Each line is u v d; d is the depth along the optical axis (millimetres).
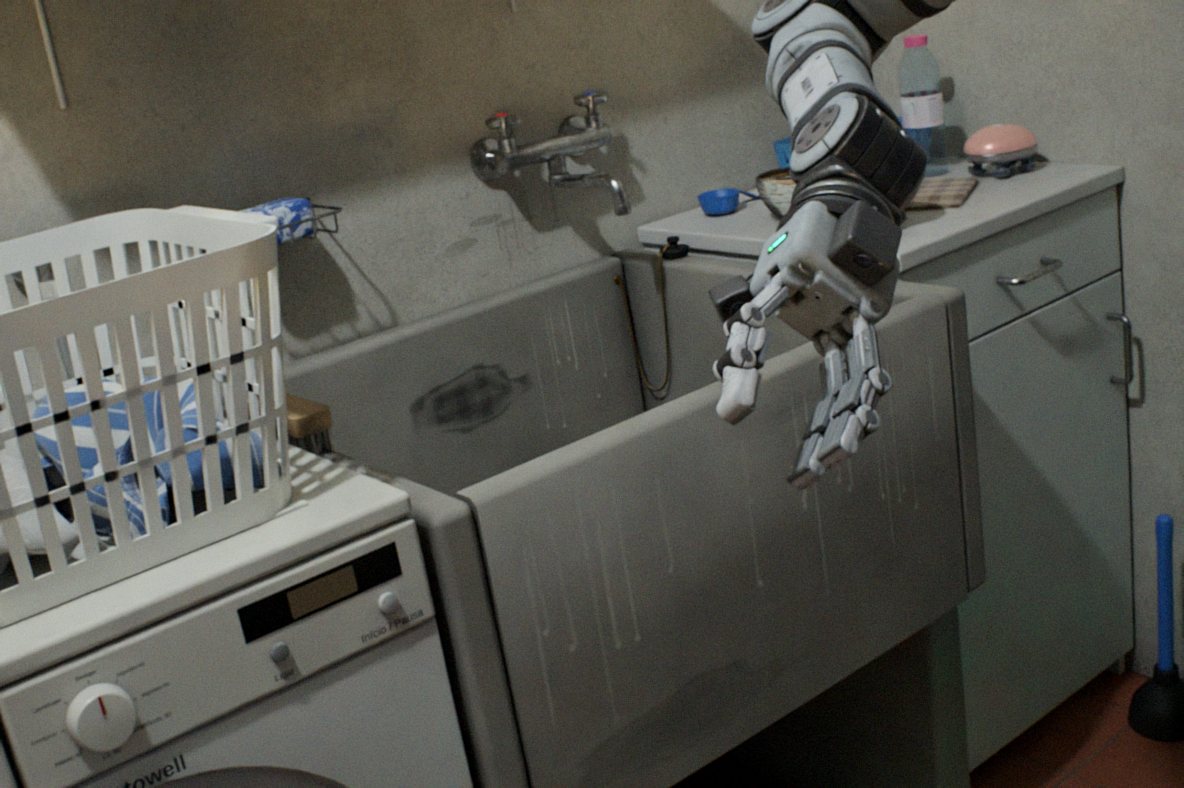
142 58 1613
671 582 1399
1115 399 2076
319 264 1795
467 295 1941
